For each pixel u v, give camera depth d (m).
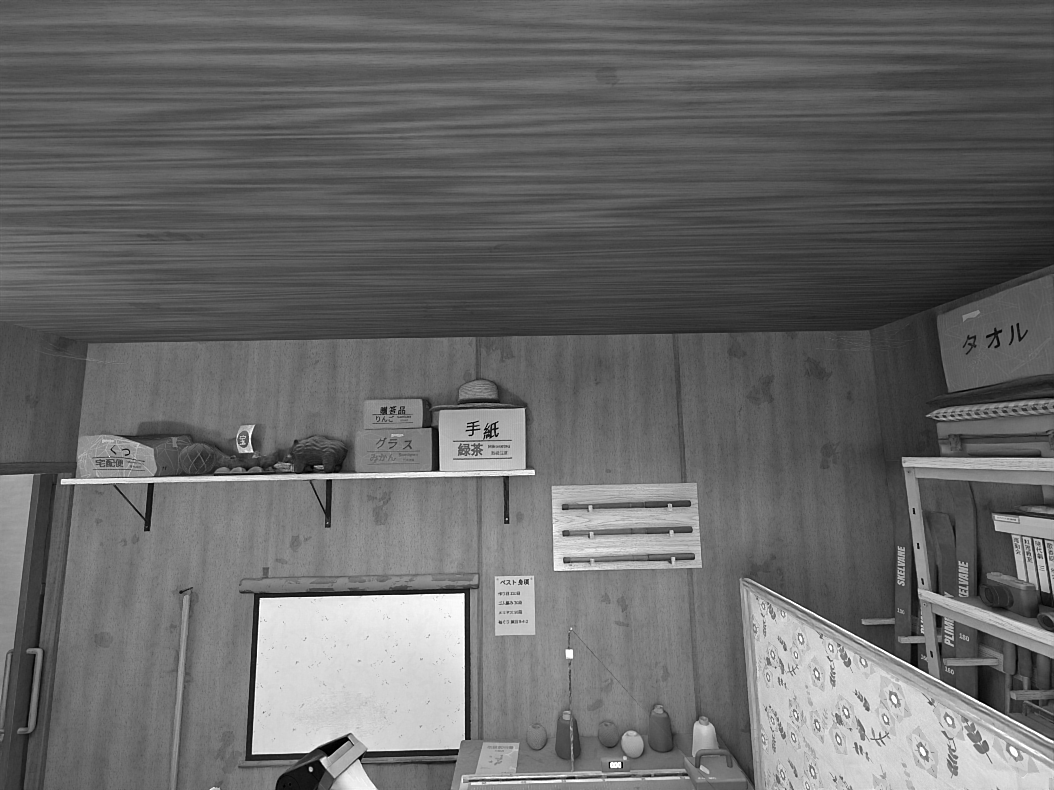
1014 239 1.293
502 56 0.667
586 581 2.099
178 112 0.762
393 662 2.040
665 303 1.791
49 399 2.033
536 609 2.082
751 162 0.924
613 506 2.097
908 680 0.782
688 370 2.228
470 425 1.895
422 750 1.995
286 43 0.639
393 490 2.144
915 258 1.410
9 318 1.818
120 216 1.080
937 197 1.067
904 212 1.132
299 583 2.030
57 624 2.044
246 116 0.774
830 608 2.093
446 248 1.280
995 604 1.289
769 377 2.227
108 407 2.182
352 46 0.646
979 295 1.719
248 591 2.028
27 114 0.760
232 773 1.986
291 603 2.068
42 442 2.000
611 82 0.718
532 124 0.806
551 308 1.825
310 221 1.120
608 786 1.618
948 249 1.350
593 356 2.233
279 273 1.430
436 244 1.255
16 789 1.935
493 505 2.139
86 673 2.032
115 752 1.993
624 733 2.019
